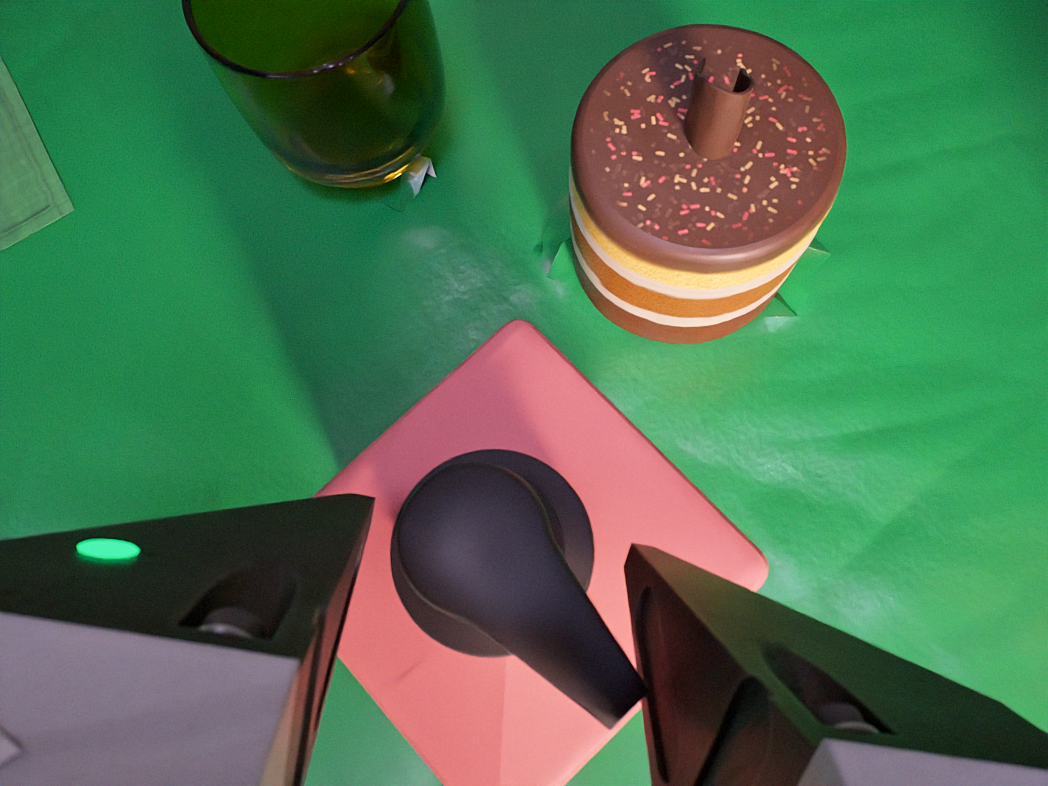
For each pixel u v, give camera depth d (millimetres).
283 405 303
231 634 63
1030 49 323
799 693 83
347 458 296
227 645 61
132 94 343
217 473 297
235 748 50
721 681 84
